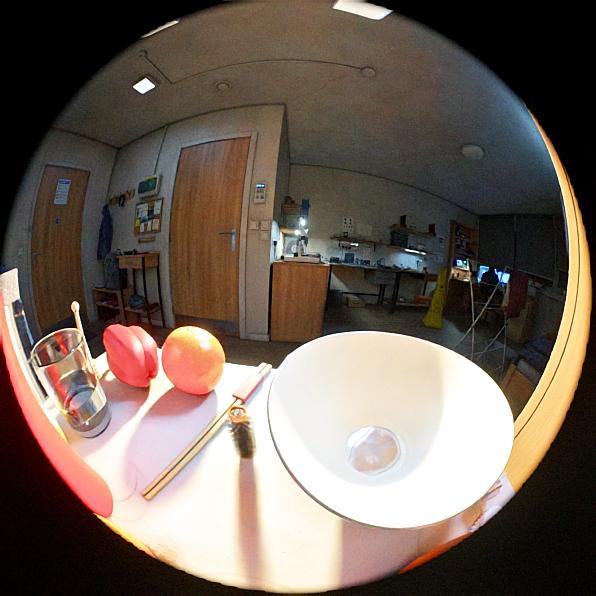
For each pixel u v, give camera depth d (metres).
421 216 2.996
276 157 1.399
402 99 0.815
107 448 0.059
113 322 1.505
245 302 1.722
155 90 0.556
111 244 1.559
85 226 1.139
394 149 1.788
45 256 0.541
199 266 1.646
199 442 0.113
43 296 0.552
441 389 0.126
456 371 0.122
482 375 0.093
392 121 1.215
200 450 0.109
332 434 0.124
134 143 1.224
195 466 0.091
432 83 0.430
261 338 1.794
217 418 0.146
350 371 0.169
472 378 0.102
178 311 1.759
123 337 0.145
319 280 1.683
